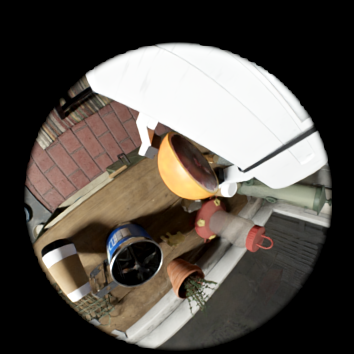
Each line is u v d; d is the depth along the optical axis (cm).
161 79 6.2
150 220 34.8
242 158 10.7
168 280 42.8
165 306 40.8
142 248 33.7
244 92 6.6
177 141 12.1
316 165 10.2
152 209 34.4
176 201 38.3
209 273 49.0
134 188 30.8
